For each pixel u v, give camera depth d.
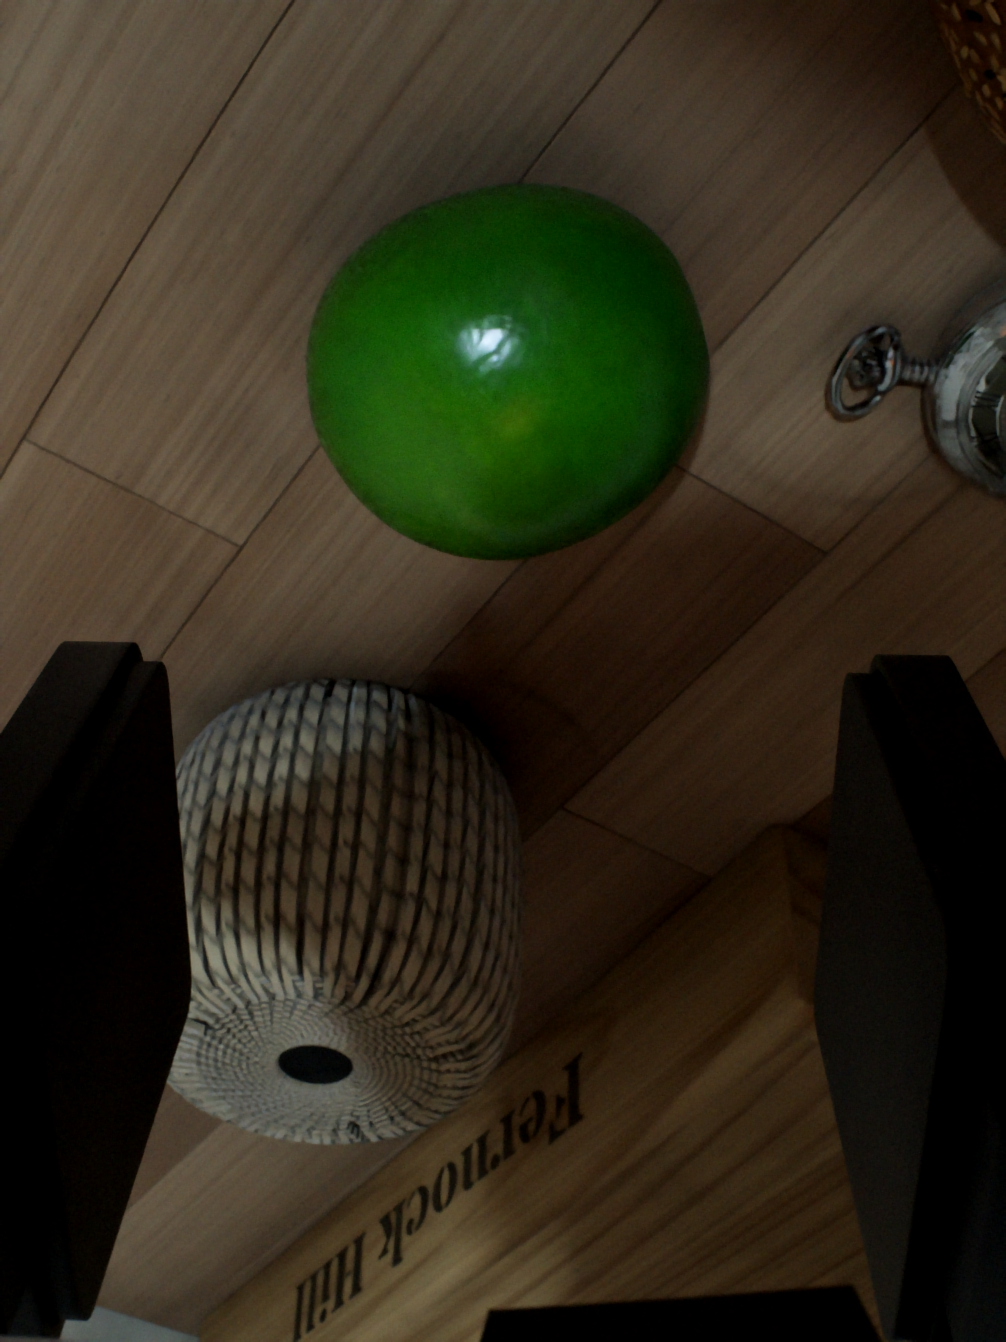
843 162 0.273
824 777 0.372
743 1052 0.358
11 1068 0.094
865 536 0.326
